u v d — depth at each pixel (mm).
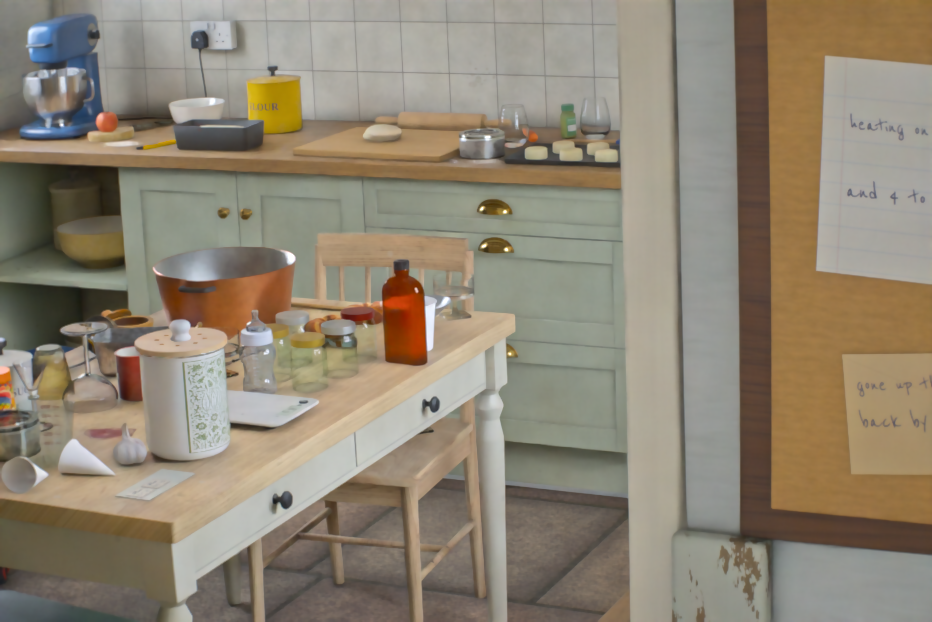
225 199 6007
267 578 5299
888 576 1213
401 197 5775
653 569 1277
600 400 5668
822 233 1163
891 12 1116
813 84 1145
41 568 3668
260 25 6487
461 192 5685
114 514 3517
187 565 3550
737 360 1222
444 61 6252
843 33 1131
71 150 6171
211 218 6052
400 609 5071
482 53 6194
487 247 5664
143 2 6647
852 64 1132
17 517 3611
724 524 1253
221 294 4485
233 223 6015
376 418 4113
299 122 6302
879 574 1216
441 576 5270
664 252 1225
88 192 6670
